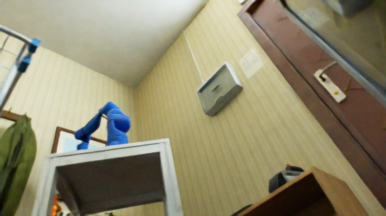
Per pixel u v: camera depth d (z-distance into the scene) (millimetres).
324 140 1275
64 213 1388
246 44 1991
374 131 1155
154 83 2929
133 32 2779
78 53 2808
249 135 1635
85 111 2474
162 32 2850
